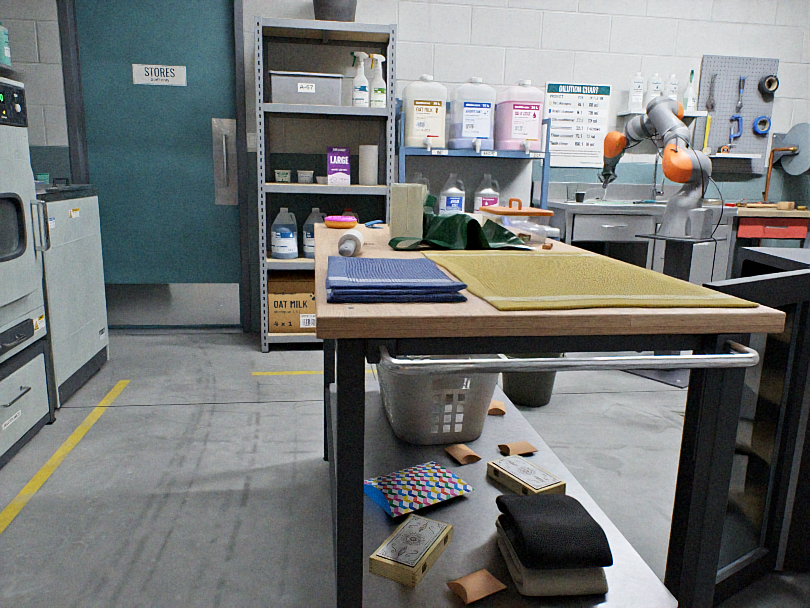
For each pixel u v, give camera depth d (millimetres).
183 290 4042
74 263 2821
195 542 1803
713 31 4090
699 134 4196
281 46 3733
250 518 1932
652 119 3438
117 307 4004
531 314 895
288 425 2628
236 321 4132
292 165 3883
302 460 2320
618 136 3760
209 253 4019
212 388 3034
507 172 4036
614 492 2148
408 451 1731
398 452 1724
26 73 3569
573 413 2841
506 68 3949
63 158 3689
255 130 3810
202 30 3745
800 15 4152
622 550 1303
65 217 2721
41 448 2361
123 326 4036
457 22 3849
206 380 3143
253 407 2812
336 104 3479
